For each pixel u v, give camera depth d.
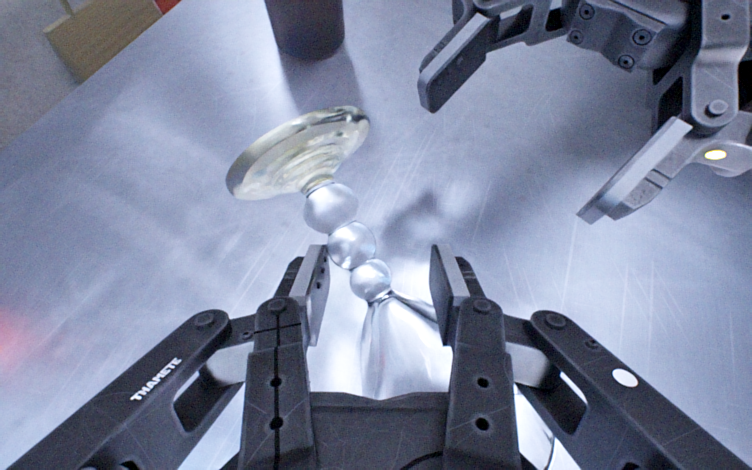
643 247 0.229
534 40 0.150
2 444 0.173
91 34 0.757
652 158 0.104
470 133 0.279
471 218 0.240
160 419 0.070
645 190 0.106
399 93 0.302
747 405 0.183
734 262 0.224
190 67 0.318
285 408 0.059
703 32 0.103
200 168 0.260
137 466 0.066
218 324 0.086
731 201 0.248
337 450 0.058
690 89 0.105
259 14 0.362
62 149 0.268
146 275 0.217
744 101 1.328
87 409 0.064
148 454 0.068
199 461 0.170
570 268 0.221
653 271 0.221
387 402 0.068
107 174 0.257
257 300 0.210
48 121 0.283
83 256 0.224
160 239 0.230
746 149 0.103
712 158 0.112
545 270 0.221
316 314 0.109
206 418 0.083
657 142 0.105
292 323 0.086
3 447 0.172
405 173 0.259
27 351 0.195
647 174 0.107
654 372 0.191
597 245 0.230
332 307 0.208
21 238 0.230
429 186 0.253
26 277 0.216
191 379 0.188
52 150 0.268
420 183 0.254
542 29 0.145
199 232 0.233
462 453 0.052
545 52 0.332
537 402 0.088
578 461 0.077
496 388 0.063
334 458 0.057
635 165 0.105
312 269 0.112
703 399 0.184
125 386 0.069
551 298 0.212
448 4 0.373
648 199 0.105
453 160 0.265
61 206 0.242
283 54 0.329
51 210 0.241
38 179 0.254
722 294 0.213
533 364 0.087
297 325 0.086
